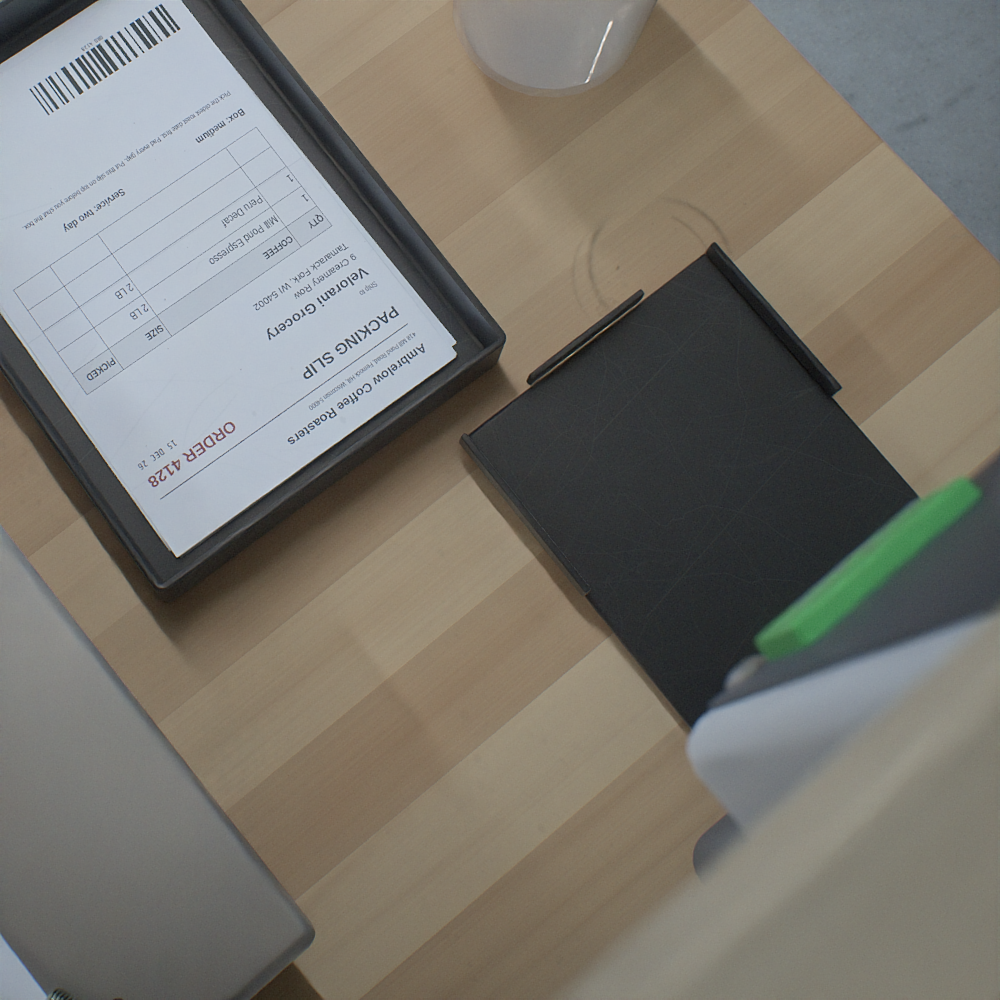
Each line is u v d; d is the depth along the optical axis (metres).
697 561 0.729
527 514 0.724
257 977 0.627
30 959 0.628
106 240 0.775
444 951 0.692
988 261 0.781
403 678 0.725
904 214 0.788
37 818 0.643
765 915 0.116
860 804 0.119
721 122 0.801
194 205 0.780
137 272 0.770
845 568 0.281
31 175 0.784
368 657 0.727
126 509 0.742
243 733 0.718
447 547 0.741
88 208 0.779
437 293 0.772
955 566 0.221
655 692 0.723
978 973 0.115
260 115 0.793
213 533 0.737
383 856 0.703
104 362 0.758
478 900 0.698
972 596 0.188
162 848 0.640
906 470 0.752
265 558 0.740
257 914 0.633
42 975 0.626
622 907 0.698
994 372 0.765
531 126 0.800
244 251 0.773
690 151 0.797
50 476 0.750
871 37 1.799
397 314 0.765
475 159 0.795
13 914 0.633
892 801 0.118
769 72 0.809
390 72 0.809
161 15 0.808
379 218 0.782
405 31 0.815
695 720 0.709
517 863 0.703
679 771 0.714
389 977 0.689
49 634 0.663
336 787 0.711
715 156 0.796
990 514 0.242
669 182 0.792
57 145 0.789
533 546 0.742
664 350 0.757
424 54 0.811
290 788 0.711
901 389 0.763
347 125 0.800
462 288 0.740
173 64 0.801
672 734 0.718
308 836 0.706
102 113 0.793
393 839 0.705
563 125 0.801
